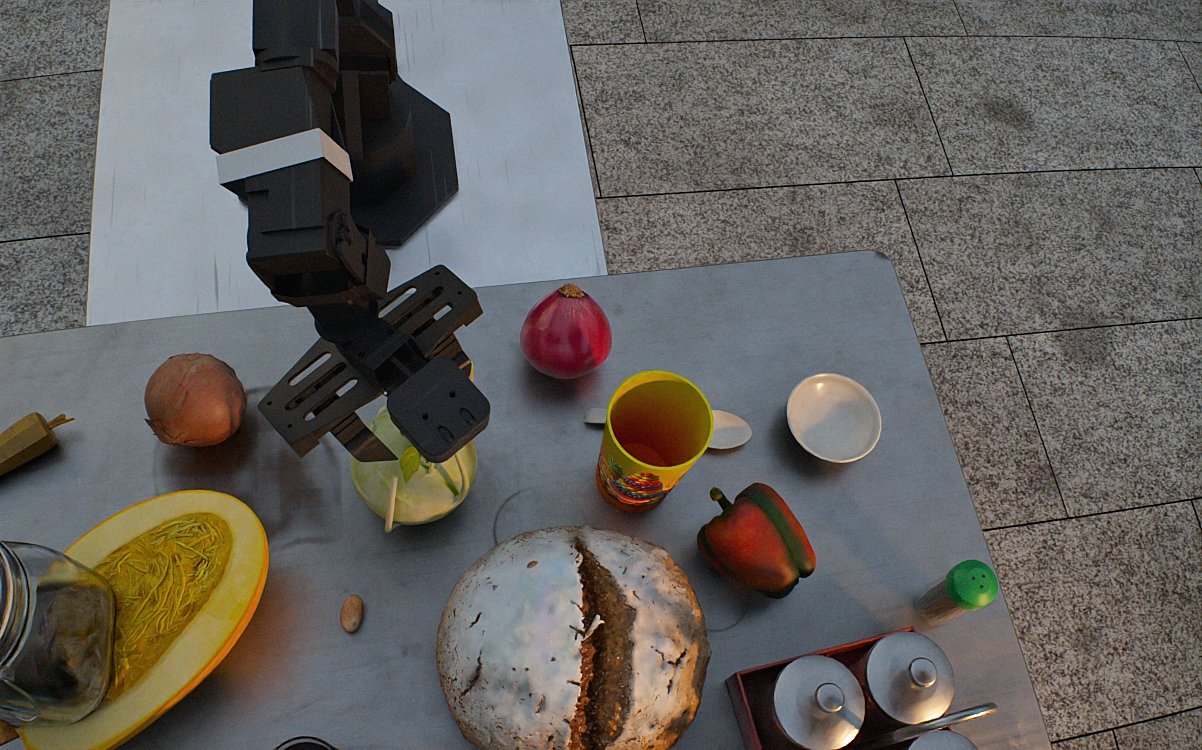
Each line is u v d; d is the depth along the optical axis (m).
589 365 0.876
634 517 0.880
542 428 0.898
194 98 1.019
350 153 0.920
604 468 0.833
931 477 0.937
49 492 0.814
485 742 0.746
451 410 0.600
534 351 0.867
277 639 0.799
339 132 0.604
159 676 0.705
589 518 0.873
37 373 0.850
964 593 0.809
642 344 0.945
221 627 0.716
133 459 0.835
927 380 0.976
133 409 0.851
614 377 0.928
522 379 0.913
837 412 0.936
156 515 0.749
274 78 0.573
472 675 0.747
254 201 0.570
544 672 0.738
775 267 0.998
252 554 0.735
